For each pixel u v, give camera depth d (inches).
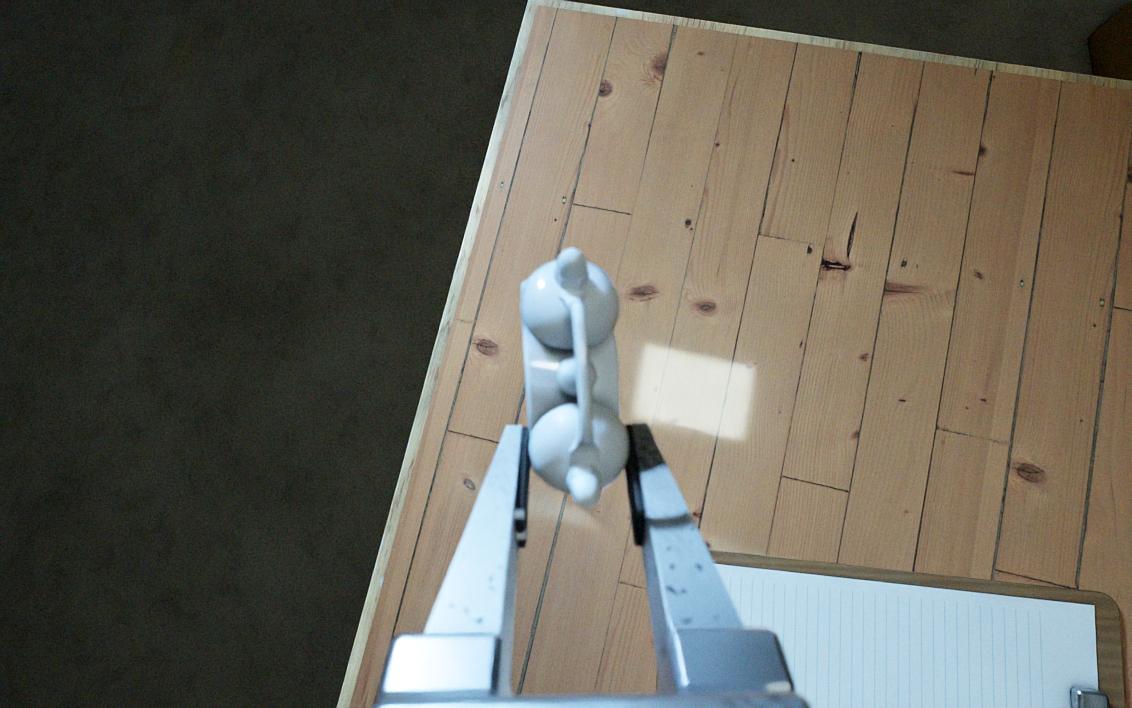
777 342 17.30
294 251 54.11
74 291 55.93
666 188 18.40
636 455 5.86
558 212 18.66
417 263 52.64
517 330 18.20
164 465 52.23
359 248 53.47
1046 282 16.76
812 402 16.94
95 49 60.01
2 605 51.83
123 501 52.12
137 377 53.84
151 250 55.72
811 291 17.43
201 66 58.32
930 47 50.67
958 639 15.44
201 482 51.62
